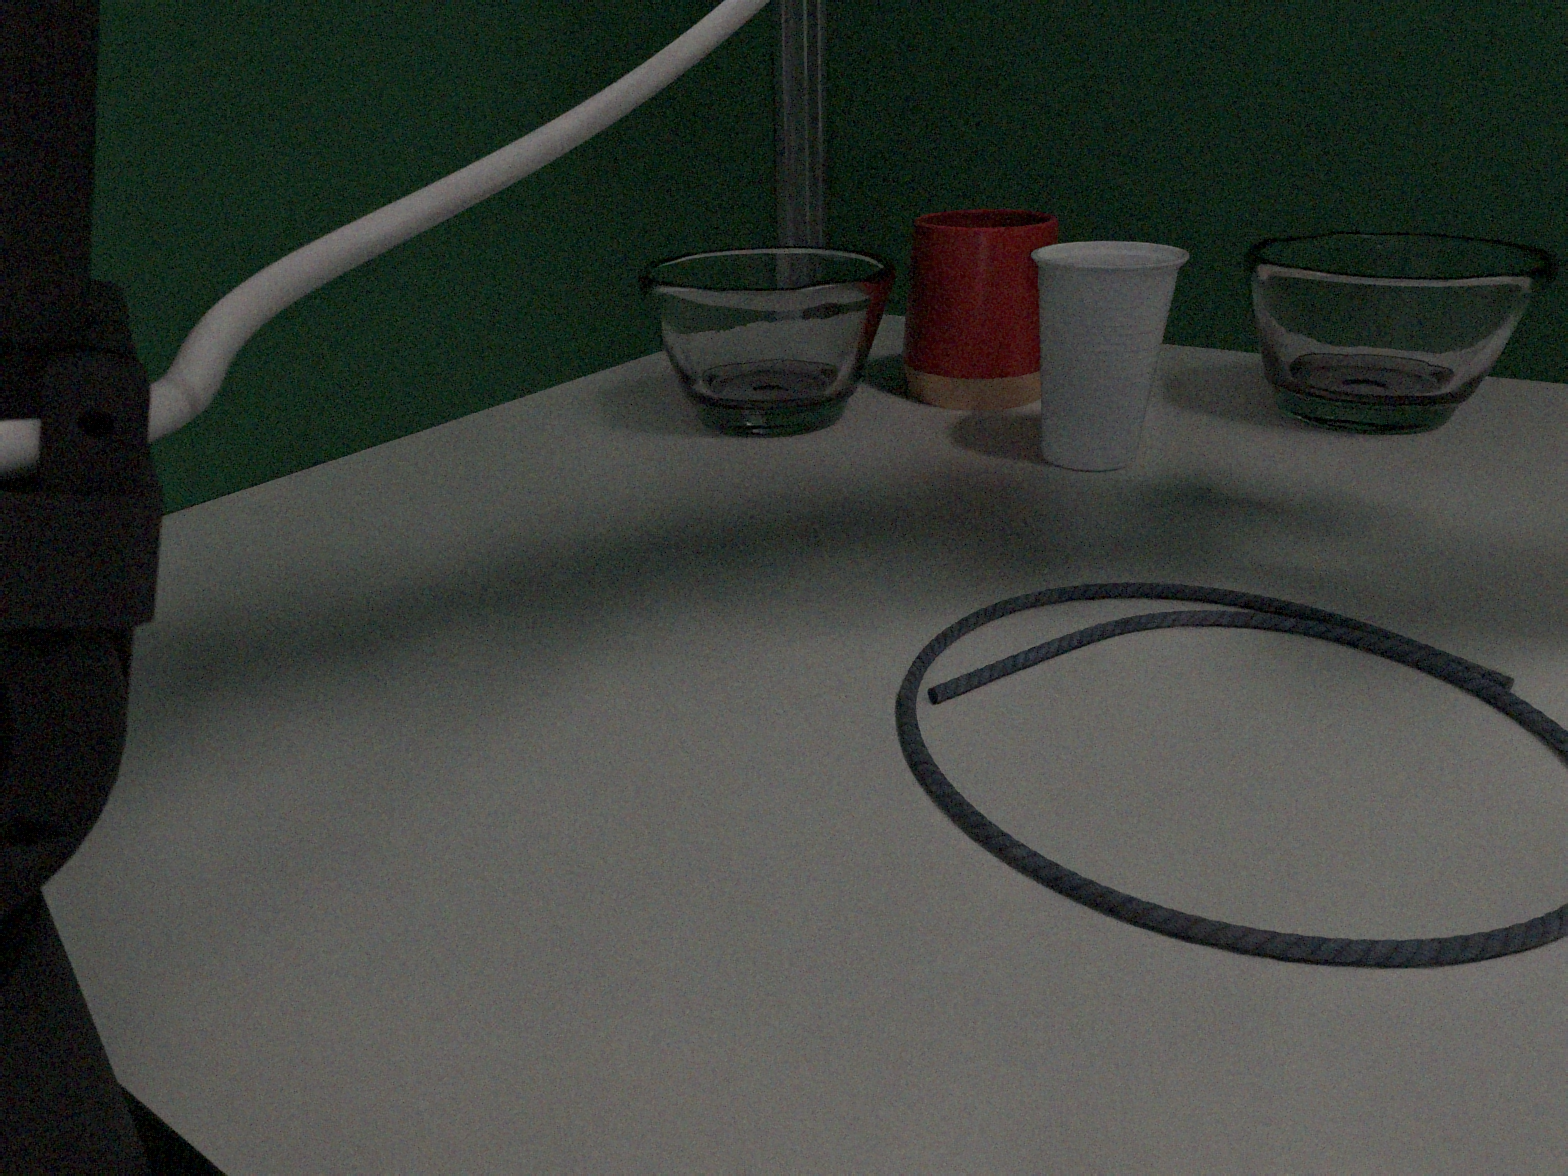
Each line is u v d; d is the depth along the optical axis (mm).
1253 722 335
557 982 248
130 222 477
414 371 613
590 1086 223
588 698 358
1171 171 715
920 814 299
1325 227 679
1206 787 307
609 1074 226
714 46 216
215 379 136
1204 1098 217
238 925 268
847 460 561
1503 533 456
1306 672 361
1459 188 635
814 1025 235
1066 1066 225
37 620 112
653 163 733
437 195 176
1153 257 529
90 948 263
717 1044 232
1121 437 526
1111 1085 220
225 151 503
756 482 536
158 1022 242
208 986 251
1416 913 261
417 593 433
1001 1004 239
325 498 532
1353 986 242
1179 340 752
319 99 534
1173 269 491
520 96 631
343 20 535
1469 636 380
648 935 261
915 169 812
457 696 362
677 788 313
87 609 114
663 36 715
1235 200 701
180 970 256
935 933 259
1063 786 309
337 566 459
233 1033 239
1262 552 446
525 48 627
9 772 118
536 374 688
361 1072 228
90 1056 160
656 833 295
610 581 438
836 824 296
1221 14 668
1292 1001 238
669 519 496
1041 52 733
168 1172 180
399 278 592
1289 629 383
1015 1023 235
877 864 281
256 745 339
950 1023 235
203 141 494
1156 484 518
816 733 336
